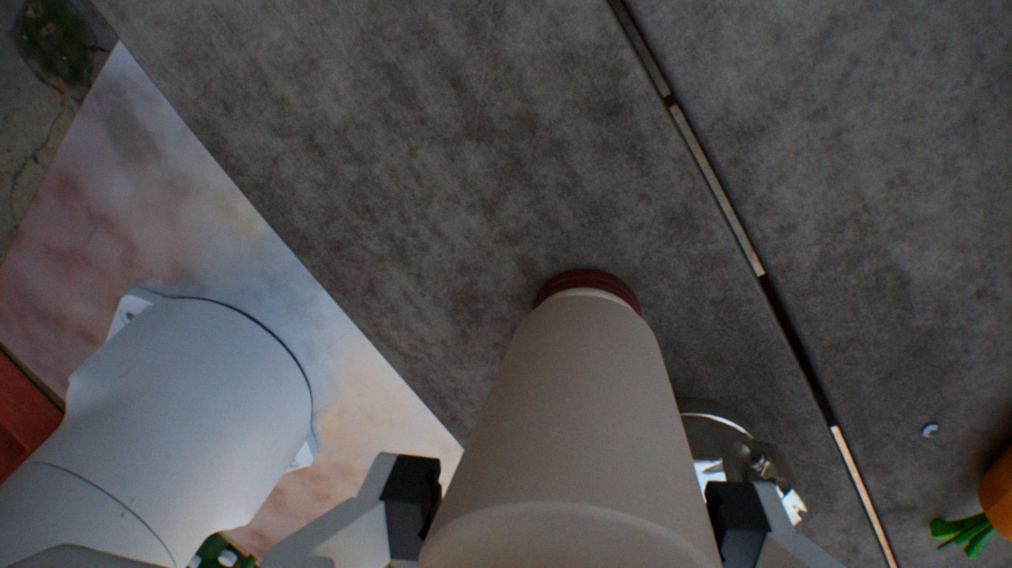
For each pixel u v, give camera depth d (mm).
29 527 223
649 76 159
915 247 166
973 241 161
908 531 226
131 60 291
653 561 92
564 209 181
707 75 154
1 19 1031
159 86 184
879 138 153
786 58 148
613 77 159
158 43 176
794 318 187
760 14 144
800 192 165
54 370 441
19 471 253
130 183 331
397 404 383
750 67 151
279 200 198
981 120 144
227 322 358
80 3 991
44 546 220
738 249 179
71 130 320
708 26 148
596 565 95
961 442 199
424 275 203
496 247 192
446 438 391
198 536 298
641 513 90
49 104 1115
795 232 171
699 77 155
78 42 1030
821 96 151
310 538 101
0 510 226
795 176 163
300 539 101
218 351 343
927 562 235
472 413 233
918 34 138
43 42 1041
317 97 177
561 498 91
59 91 1092
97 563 83
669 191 172
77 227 357
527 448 104
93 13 997
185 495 288
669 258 183
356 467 424
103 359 319
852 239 169
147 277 367
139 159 321
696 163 169
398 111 174
